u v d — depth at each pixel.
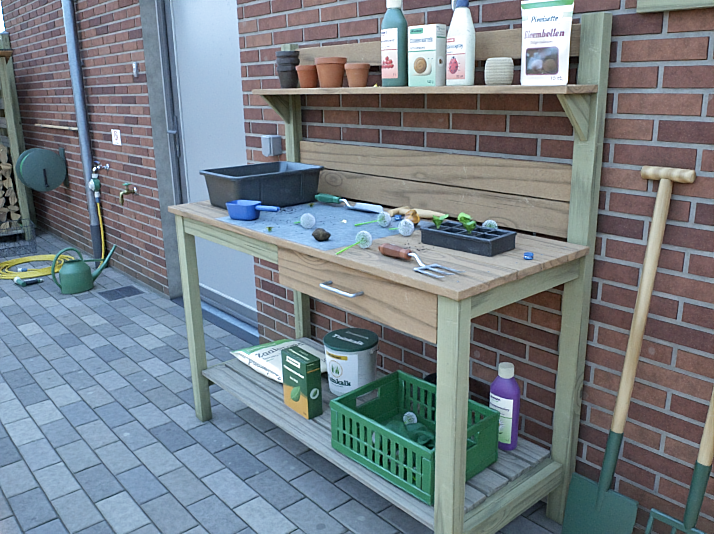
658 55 1.491
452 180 2.010
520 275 1.469
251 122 2.916
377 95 2.250
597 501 1.641
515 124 1.838
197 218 2.185
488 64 1.675
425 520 1.614
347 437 1.867
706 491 1.609
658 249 1.534
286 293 2.980
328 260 1.652
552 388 1.922
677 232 1.543
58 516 2.008
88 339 3.439
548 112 1.752
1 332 3.562
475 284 1.368
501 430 1.900
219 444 2.401
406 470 1.802
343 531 1.917
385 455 1.750
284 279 1.874
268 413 2.163
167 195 3.923
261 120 2.853
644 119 1.552
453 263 1.530
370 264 1.537
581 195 1.651
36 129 5.694
